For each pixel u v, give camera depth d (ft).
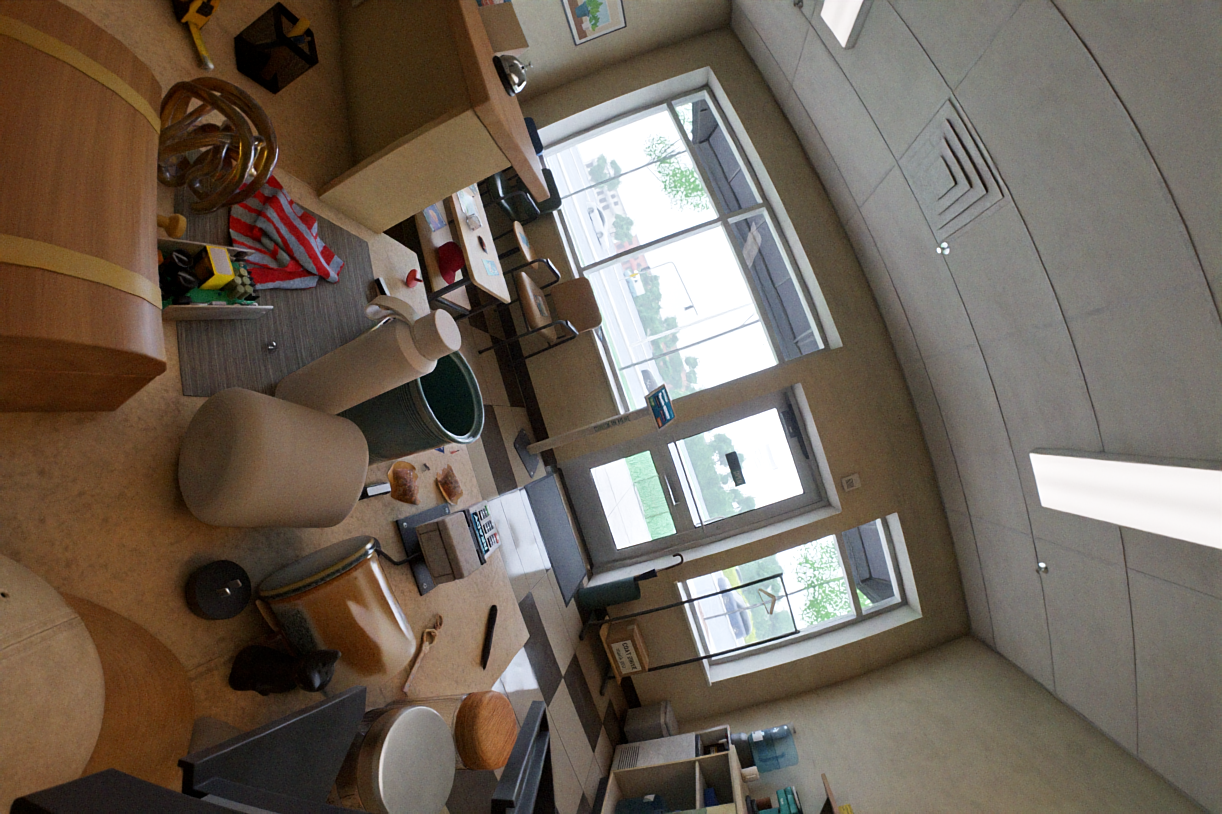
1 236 0.395
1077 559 5.004
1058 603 5.537
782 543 9.783
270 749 0.252
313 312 1.689
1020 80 3.630
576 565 10.511
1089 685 4.835
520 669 6.263
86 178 0.549
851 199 8.827
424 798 0.881
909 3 4.583
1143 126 2.513
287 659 0.908
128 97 0.647
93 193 0.565
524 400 11.080
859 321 9.616
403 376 1.313
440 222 7.977
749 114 10.254
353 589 1.066
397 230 7.148
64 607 0.472
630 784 6.988
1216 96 1.768
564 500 11.478
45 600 0.433
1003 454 6.461
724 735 7.891
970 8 3.730
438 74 2.225
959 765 5.524
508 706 1.325
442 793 0.942
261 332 1.378
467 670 1.876
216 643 0.879
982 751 5.542
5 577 0.377
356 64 2.372
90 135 0.555
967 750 5.730
